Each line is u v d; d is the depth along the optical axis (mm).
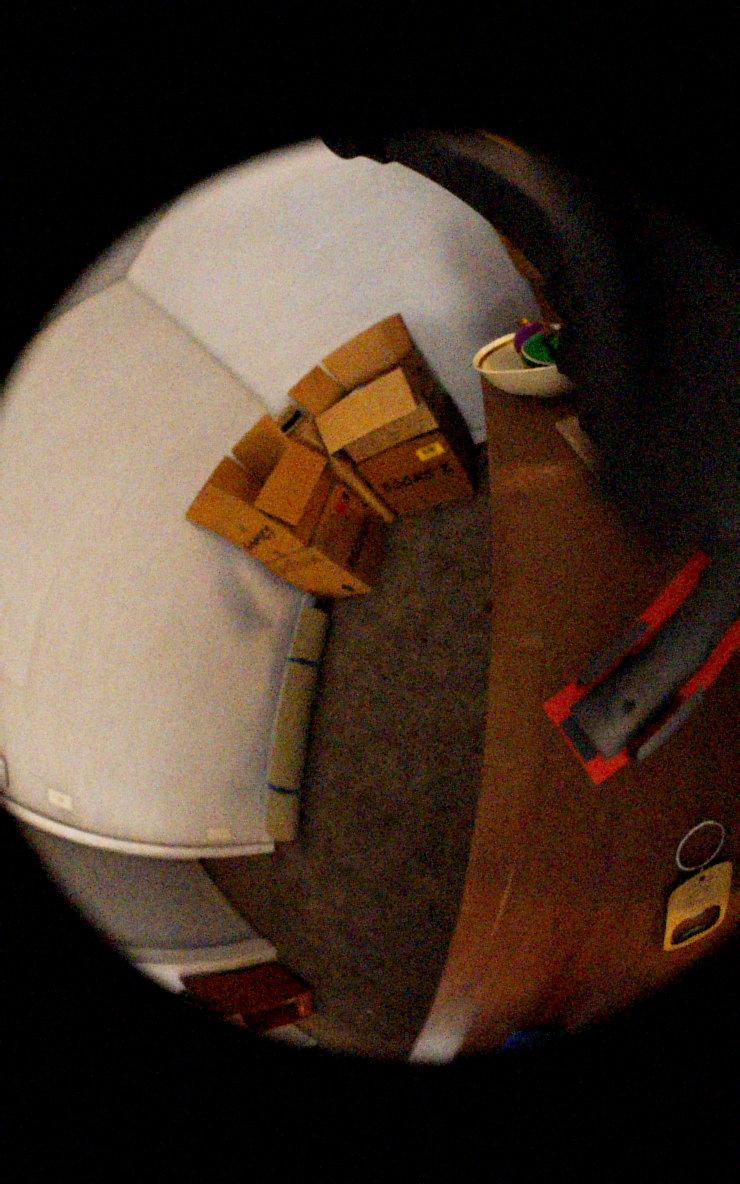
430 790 820
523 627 161
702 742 79
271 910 746
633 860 69
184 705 840
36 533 294
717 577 66
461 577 1139
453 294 729
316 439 1061
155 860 817
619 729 70
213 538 1057
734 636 67
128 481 666
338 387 1127
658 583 126
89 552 534
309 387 971
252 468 1131
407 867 695
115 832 336
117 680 601
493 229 396
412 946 482
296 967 461
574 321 88
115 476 605
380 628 1239
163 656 801
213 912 660
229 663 1072
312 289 690
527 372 191
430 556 1274
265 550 1102
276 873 874
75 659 449
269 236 359
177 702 815
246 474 1139
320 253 516
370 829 831
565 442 204
